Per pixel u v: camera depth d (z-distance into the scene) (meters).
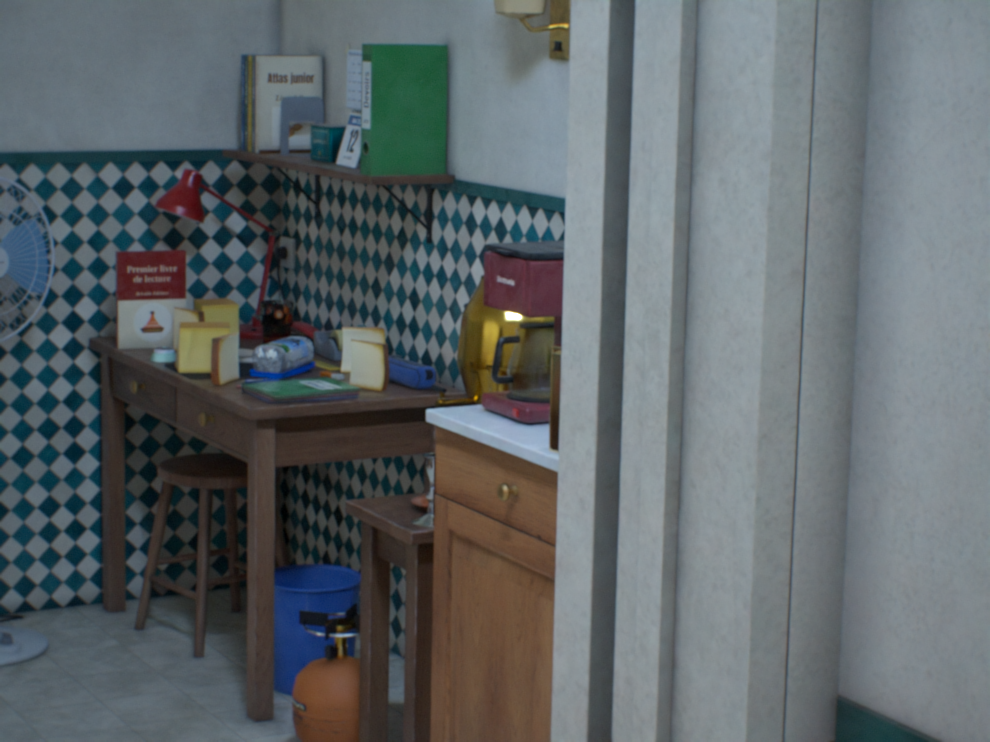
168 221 5.936
